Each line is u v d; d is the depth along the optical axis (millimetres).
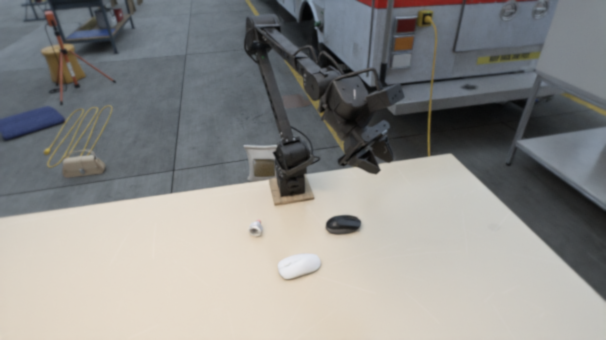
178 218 1104
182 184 2584
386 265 942
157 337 781
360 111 732
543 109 3565
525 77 2882
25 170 2757
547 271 917
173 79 4387
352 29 2828
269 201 1168
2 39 6243
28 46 5805
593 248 2022
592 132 2698
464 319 809
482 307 833
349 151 711
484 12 2575
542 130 3200
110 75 4547
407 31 2489
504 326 792
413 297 859
